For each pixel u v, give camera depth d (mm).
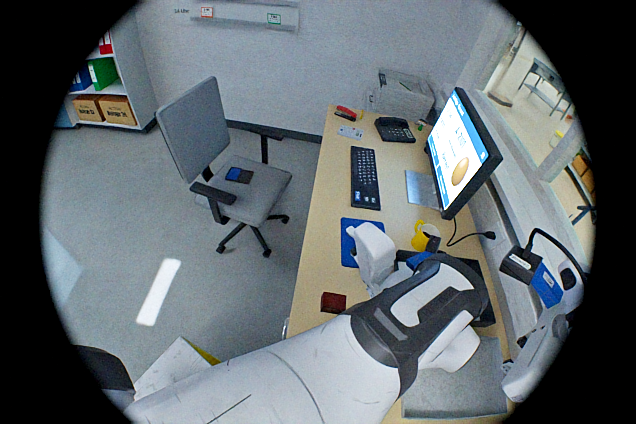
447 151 1018
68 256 1435
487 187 1000
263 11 1669
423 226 954
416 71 1897
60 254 1427
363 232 458
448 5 1486
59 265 1379
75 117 2144
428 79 1818
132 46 1801
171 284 1463
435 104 1639
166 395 116
